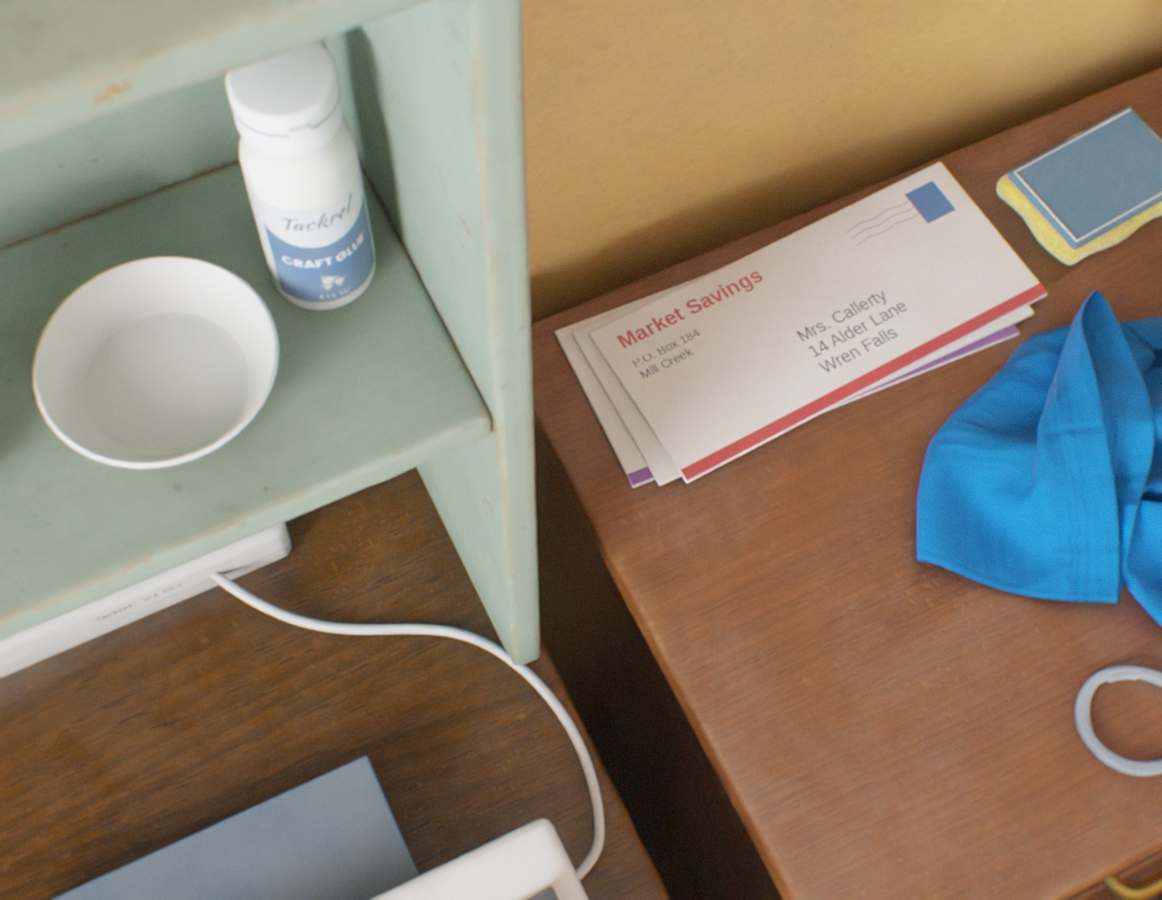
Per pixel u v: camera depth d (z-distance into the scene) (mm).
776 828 816
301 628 902
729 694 847
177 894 807
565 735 877
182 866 814
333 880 812
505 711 883
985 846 814
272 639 899
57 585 616
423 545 926
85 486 634
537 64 809
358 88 646
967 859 811
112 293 655
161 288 661
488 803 860
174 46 395
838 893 802
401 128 597
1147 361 911
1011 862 810
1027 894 803
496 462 688
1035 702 848
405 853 818
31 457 640
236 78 574
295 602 909
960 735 839
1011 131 1016
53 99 390
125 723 876
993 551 880
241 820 824
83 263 681
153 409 646
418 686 888
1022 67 1028
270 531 895
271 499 633
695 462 897
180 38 396
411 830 853
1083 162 979
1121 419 875
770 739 837
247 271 680
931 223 972
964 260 960
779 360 928
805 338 934
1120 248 977
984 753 835
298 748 871
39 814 853
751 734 838
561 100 842
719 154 952
